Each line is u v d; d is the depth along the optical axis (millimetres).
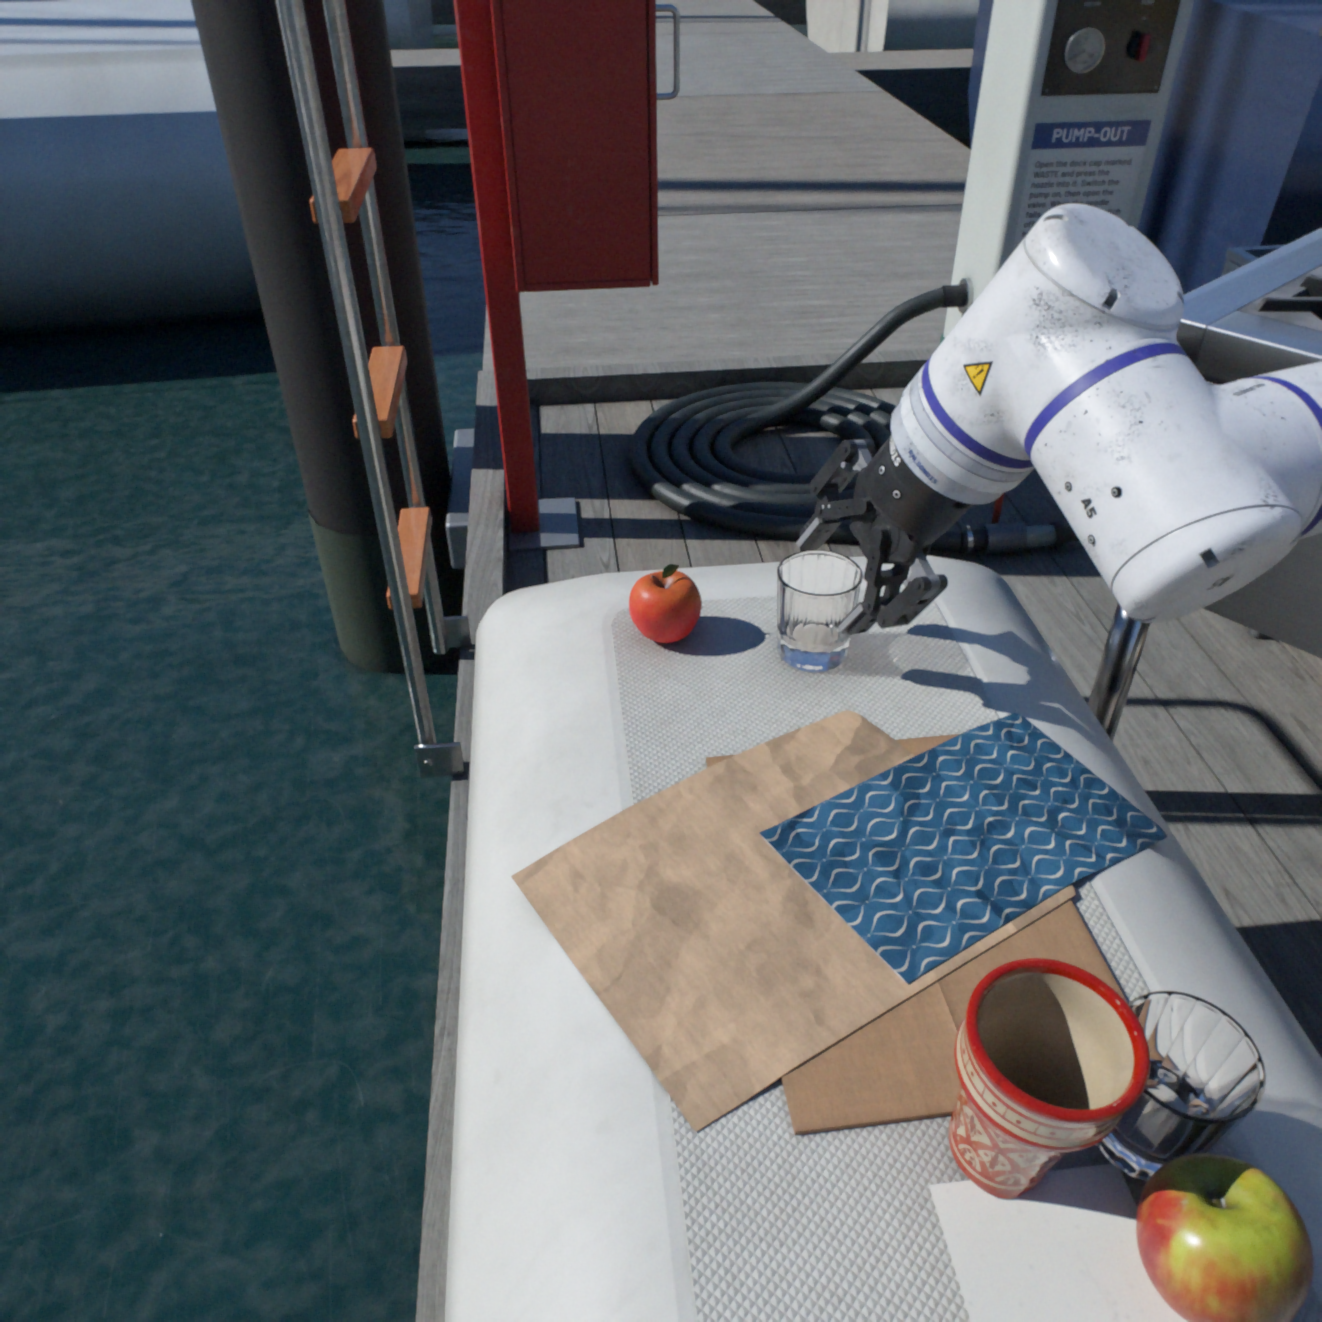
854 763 799
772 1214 543
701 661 908
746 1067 605
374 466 1308
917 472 719
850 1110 583
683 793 777
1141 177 2330
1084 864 724
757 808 763
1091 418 597
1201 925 705
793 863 721
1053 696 884
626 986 653
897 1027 624
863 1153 568
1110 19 2135
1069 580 2151
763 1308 509
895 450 743
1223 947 703
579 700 875
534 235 1802
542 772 821
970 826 747
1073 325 605
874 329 2588
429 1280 1044
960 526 2315
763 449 2609
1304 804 1649
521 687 924
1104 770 823
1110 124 2257
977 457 688
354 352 1223
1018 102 2232
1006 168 2313
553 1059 627
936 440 695
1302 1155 572
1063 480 618
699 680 887
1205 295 1272
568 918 701
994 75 2338
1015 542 2189
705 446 2527
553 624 965
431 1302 1028
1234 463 568
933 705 860
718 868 720
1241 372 1187
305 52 1046
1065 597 2098
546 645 942
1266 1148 572
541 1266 544
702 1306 510
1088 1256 526
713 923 684
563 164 1741
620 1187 559
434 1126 1169
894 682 884
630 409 2795
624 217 1801
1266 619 1284
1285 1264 465
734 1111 587
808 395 2639
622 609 971
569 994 657
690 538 2281
